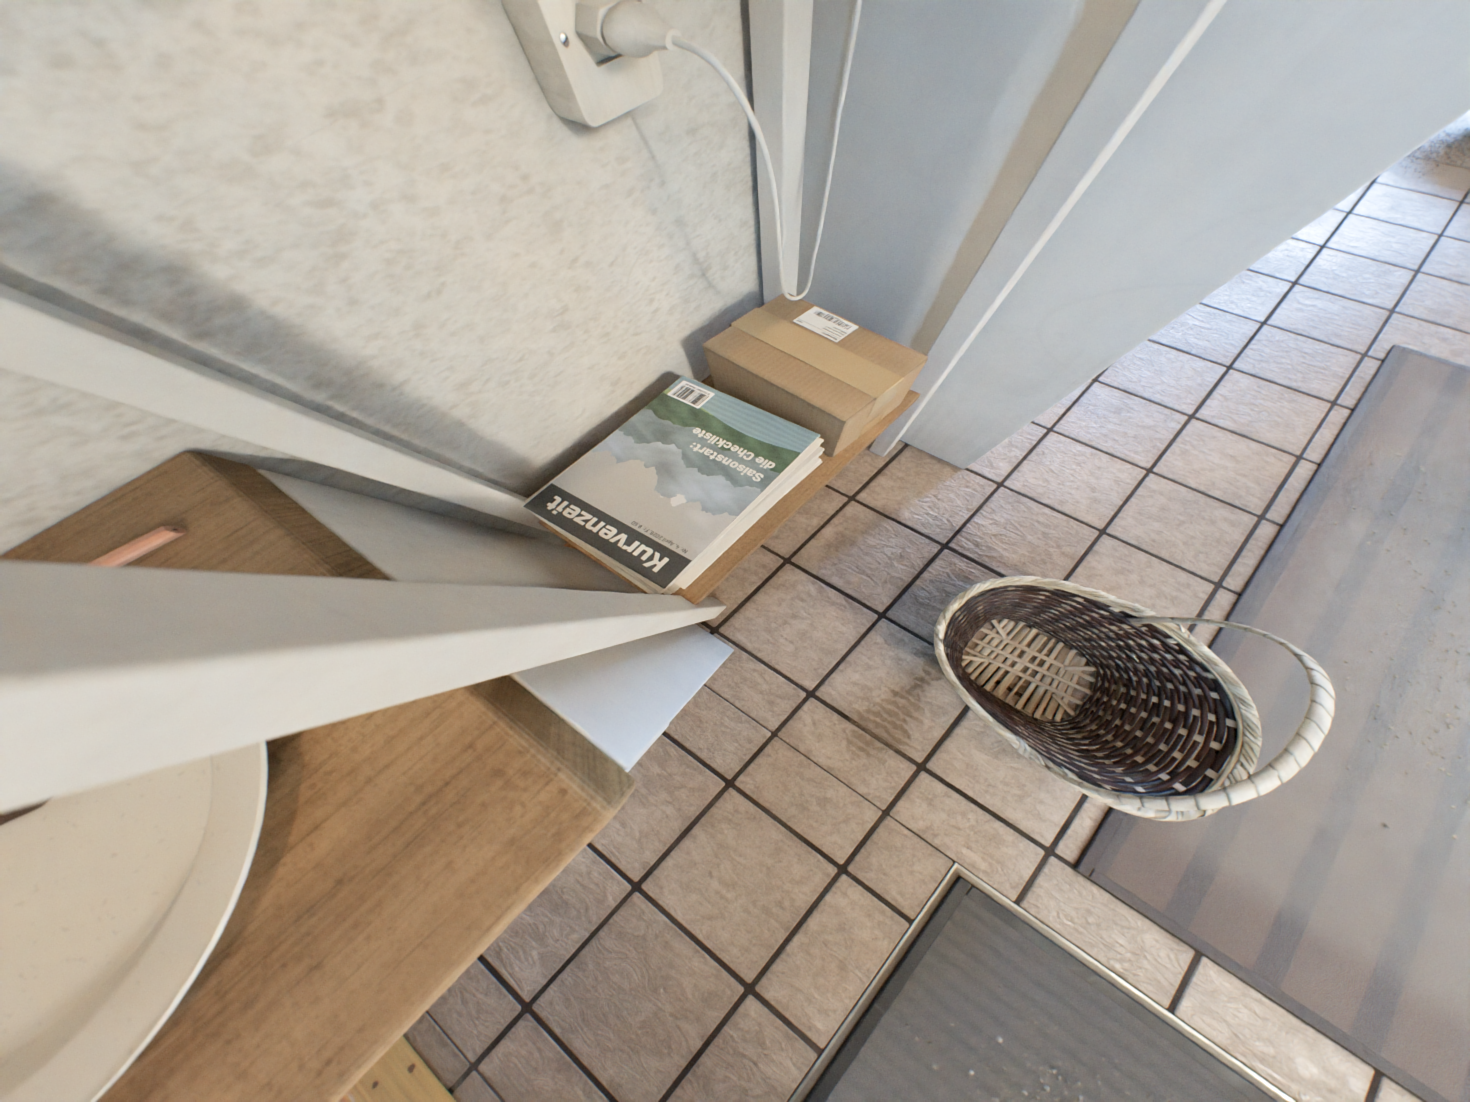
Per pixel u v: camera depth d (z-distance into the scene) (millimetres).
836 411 373
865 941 458
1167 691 480
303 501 235
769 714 553
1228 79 210
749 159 345
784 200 362
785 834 500
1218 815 485
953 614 494
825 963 452
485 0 182
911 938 458
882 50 273
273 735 75
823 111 324
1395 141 200
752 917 470
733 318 496
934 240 368
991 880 475
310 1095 119
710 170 326
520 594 149
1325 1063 408
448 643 97
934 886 475
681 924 471
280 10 150
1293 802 487
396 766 151
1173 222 270
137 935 131
